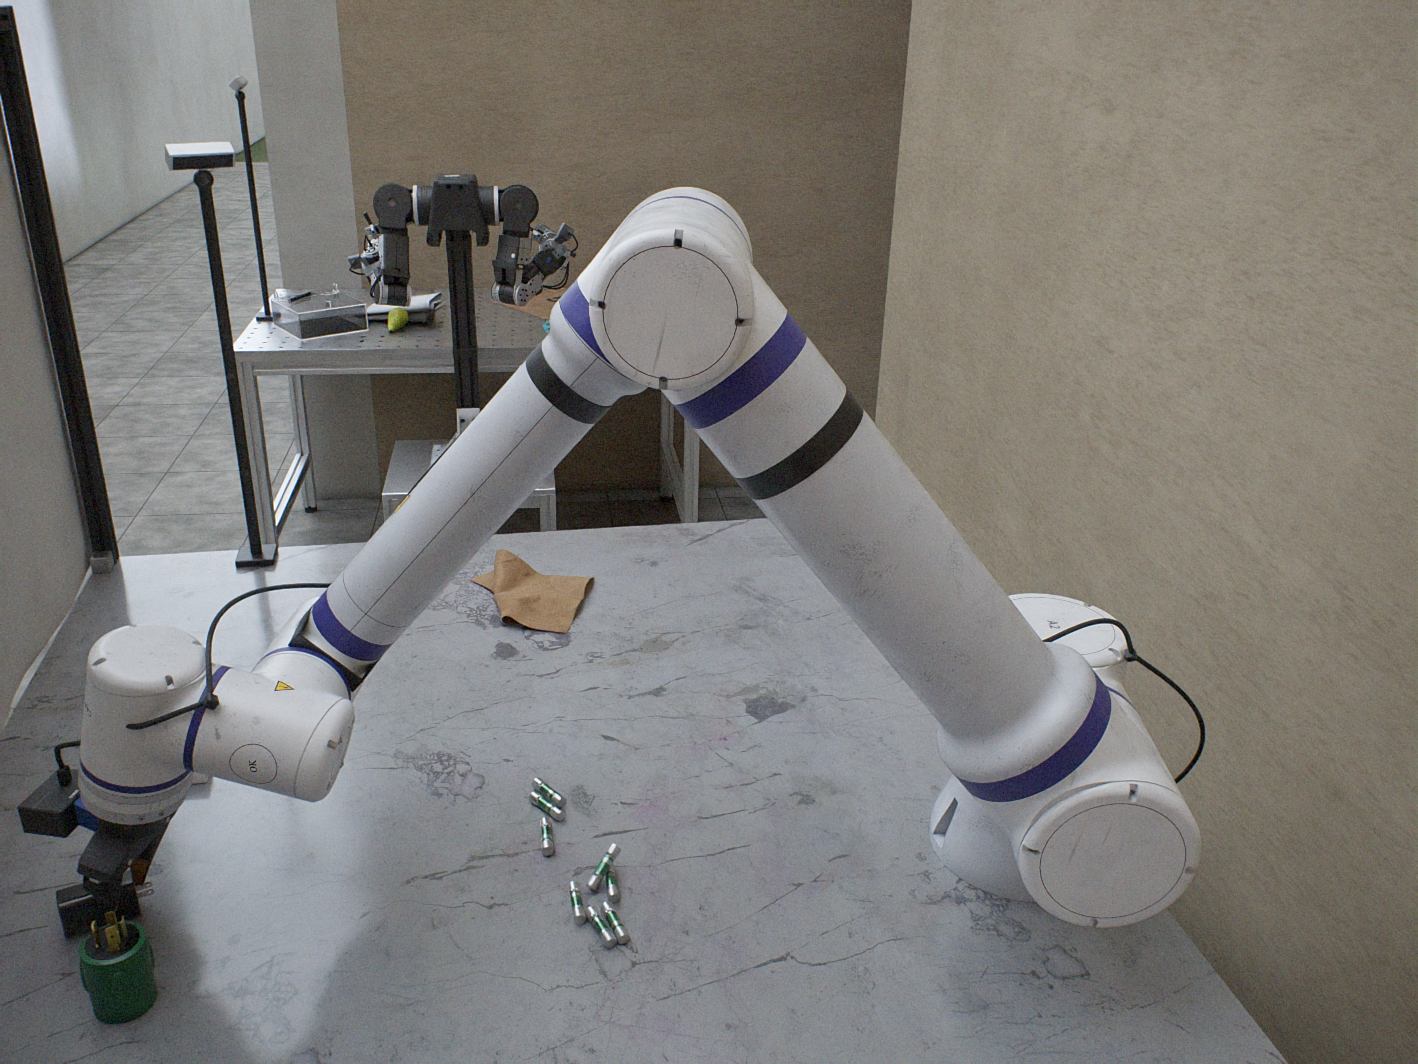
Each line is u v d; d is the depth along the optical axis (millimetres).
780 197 4066
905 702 1651
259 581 1923
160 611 1824
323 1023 1119
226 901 1262
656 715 1604
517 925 1242
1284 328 1466
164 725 1074
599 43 3786
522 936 1228
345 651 1193
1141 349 1811
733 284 862
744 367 905
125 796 1109
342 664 1196
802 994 1168
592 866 1328
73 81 7753
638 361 887
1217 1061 1108
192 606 1841
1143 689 1841
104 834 1158
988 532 2450
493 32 3728
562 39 3765
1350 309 1347
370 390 4135
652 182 3985
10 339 1654
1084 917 1079
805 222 4113
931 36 2686
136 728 1067
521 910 1262
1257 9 1498
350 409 4152
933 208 2713
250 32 12907
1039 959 1219
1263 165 1497
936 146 2679
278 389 5372
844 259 4186
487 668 1701
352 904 1263
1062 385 2085
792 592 1940
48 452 1779
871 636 1026
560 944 1219
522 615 1813
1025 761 1018
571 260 4052
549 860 1335
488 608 1862
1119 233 1866
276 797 1423
